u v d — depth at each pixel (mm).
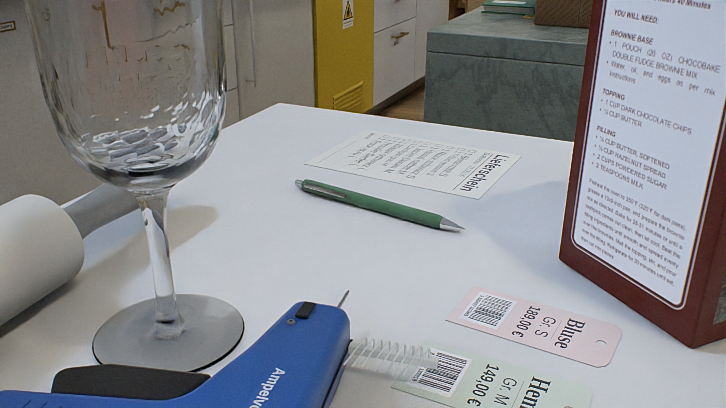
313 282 388
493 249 425
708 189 306
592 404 295
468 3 4706
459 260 412
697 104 304
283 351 284
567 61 946
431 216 450
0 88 1601
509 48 972
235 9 2388
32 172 1724
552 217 468
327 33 3019
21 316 355
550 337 339
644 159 338
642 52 328
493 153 584
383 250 424
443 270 401
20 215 349
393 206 465
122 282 387
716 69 293
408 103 4066
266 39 2596
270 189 511
